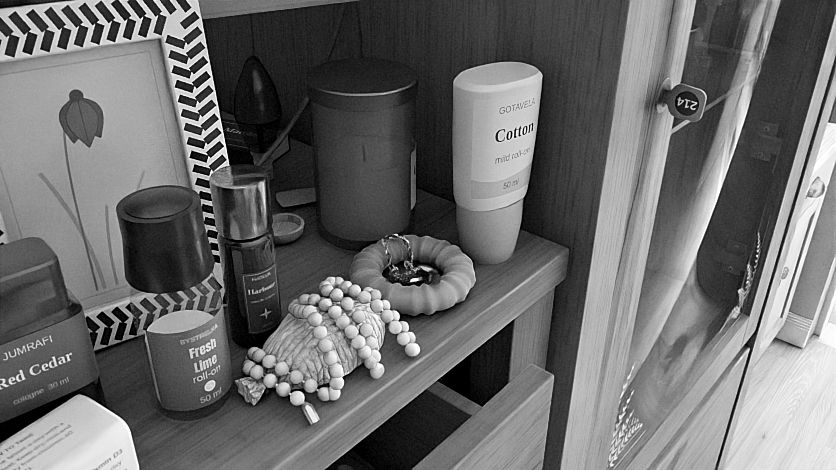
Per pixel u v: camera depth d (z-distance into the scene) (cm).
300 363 36.7
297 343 37.1
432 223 52.1
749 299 97.4
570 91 45.6
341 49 57.3
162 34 37.4
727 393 104.6
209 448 34.2
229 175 36.4
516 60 47.3
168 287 31.7
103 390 37.4
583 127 46.0
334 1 45.2
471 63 49.7
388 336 41.3
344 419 36.0
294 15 59.3
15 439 29.8
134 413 36.0
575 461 61.3
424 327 42.0
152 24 37.0
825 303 240.4
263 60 64.1
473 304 43.9
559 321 53.2
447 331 41.7
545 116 47.5
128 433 30.9
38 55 34.6
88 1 35.2
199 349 33.7
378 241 47.3
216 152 40.4
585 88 44.9
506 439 44.2
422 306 42.0
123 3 36.0
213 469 33.1
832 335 245.4
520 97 42.3
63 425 30.4
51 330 31.1
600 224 48.6
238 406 36.5
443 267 45.4
